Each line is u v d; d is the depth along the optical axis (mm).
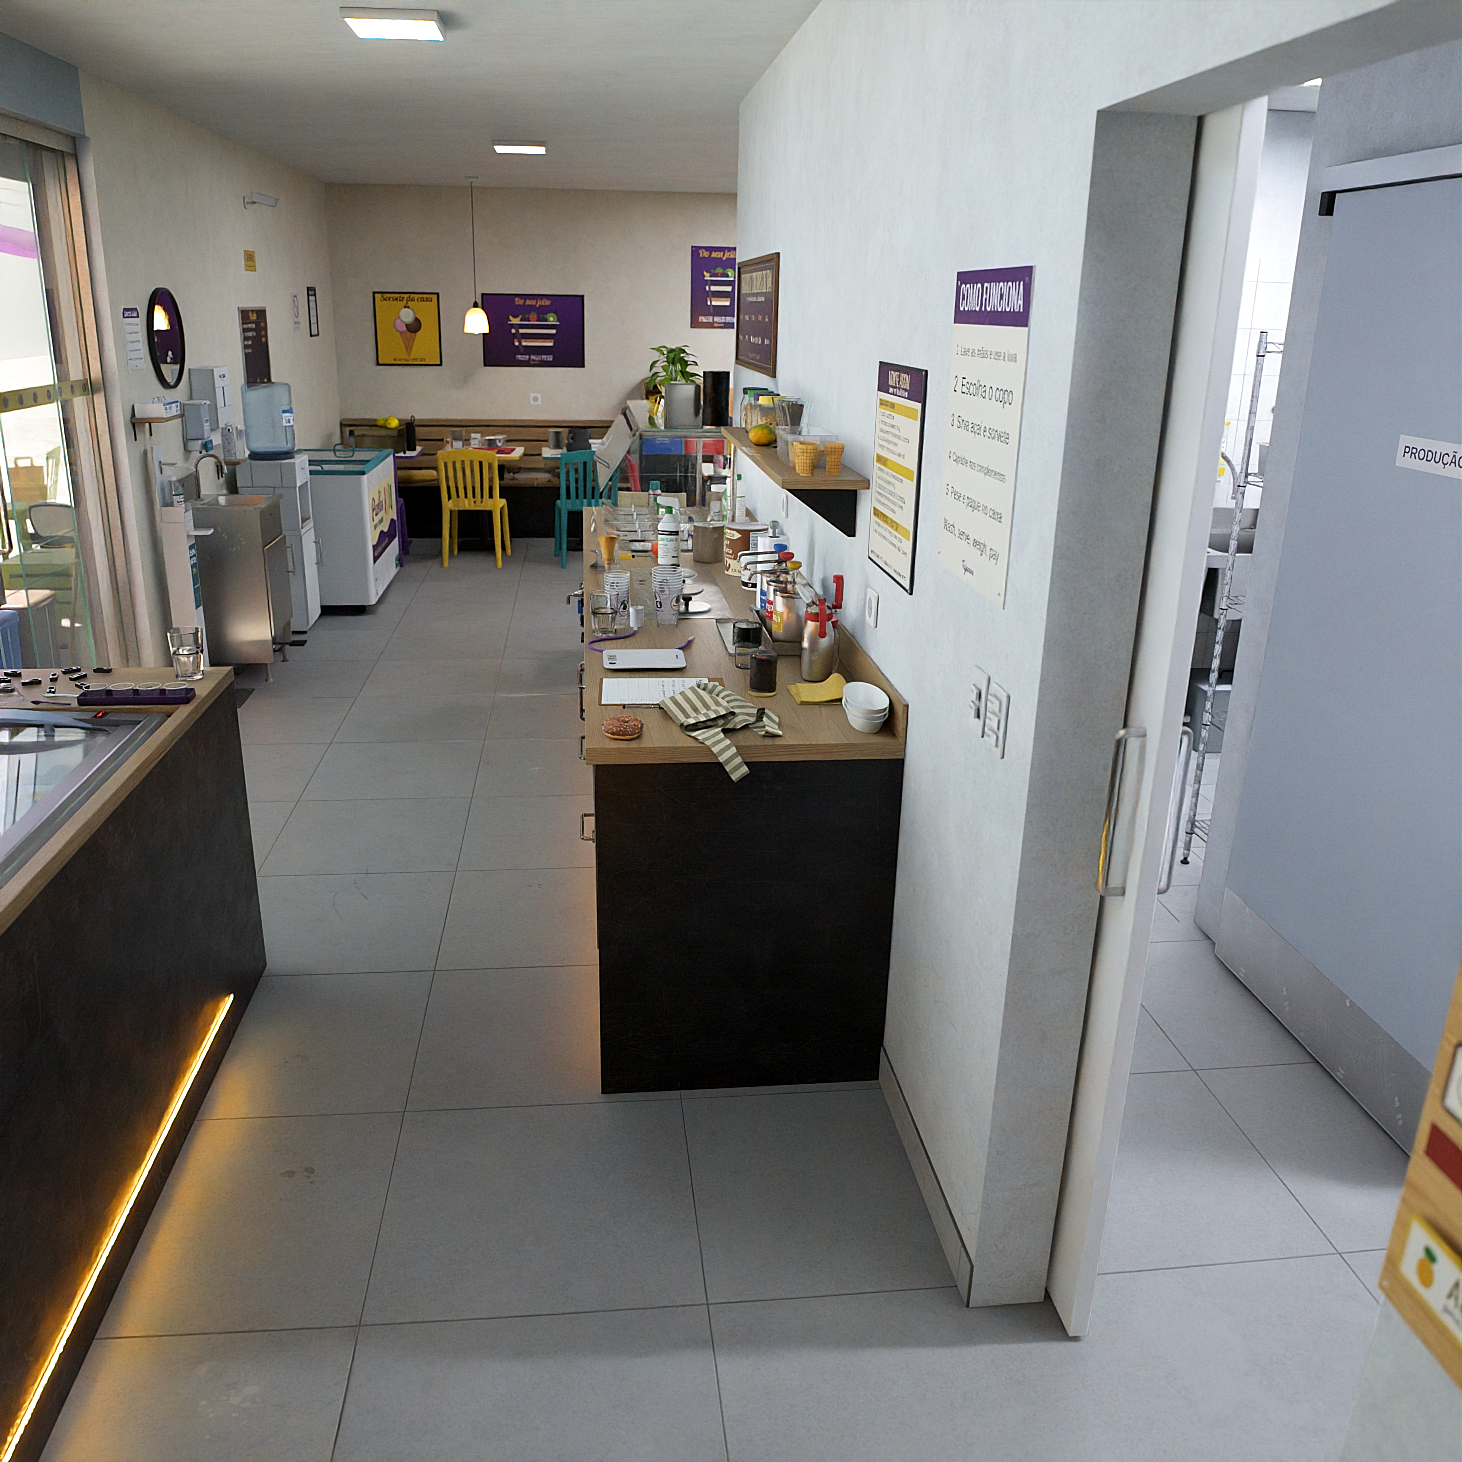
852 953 2936
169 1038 2689
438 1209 2588
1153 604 1901
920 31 2542
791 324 4190
